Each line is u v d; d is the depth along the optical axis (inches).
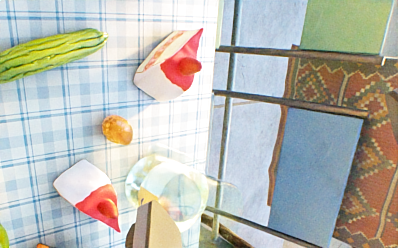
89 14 18.00
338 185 34.36
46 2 16.70
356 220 36.28
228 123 50.19
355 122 31.53
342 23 29.83
